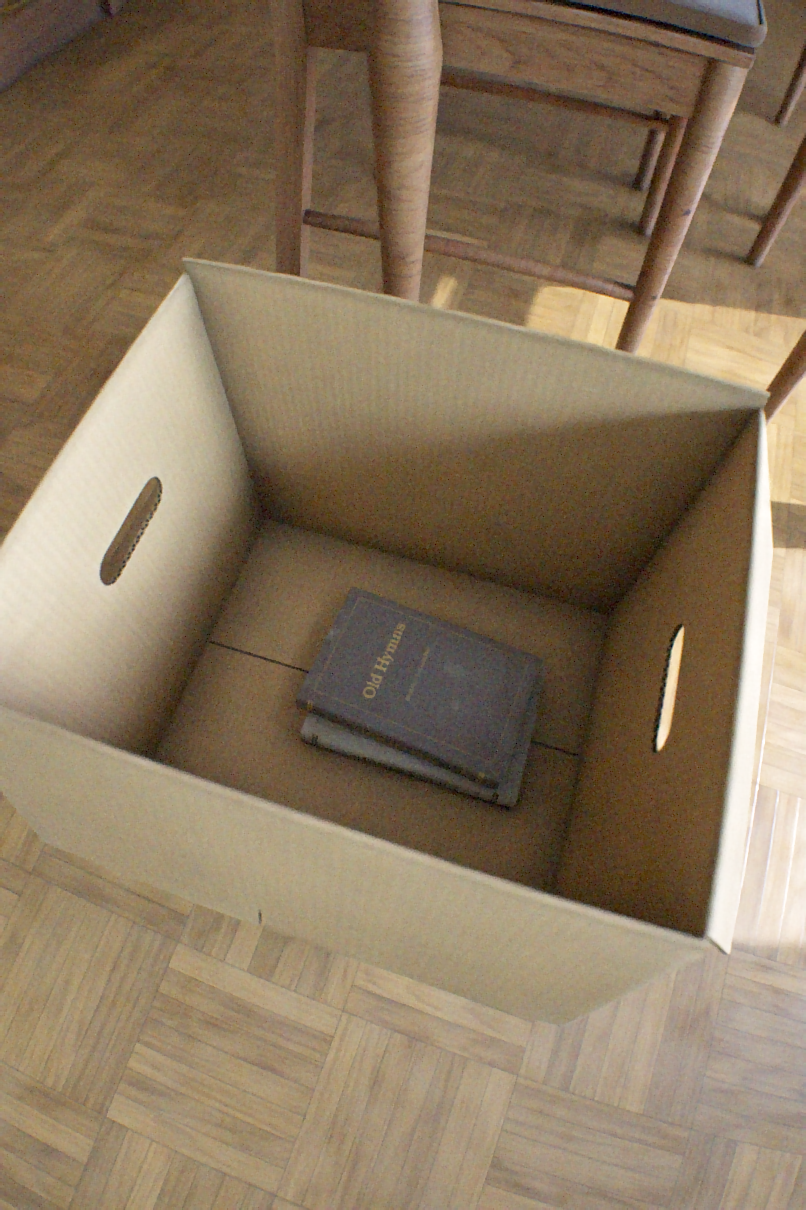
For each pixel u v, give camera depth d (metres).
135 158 1.058
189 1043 0.531
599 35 0.455
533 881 0.584
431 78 0.477
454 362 0.449
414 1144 0.500
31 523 0.369
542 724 0.644
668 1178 0.485
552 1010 0.393
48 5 1.147
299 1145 0.499
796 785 0.624
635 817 0.414
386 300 0.420
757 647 0.405
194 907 0.578
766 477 0.417
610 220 0.982
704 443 0.441
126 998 0.544
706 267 0.940
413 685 0.601
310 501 0.677
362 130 1.086
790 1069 0.518
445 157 1.050
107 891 0.582
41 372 0.844
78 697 0.470
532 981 0.363
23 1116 0.500
